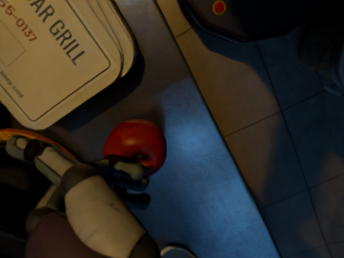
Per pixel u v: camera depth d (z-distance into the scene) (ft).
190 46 3.438
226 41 3.401
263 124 3.927
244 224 1.038
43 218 0.352
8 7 0.602
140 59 0.753
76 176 0.381
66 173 0.388
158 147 0.686
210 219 1.029
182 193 0.973
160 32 0.719
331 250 5.178
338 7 3.177
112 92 0.800
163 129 0.854
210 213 1.015
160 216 1.027
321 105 3.769
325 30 2.864
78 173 0.385
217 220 1.031
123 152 0.660
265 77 3.605
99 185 0.376
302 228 4.911
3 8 0.604
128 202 0.605
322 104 3.762
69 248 0.307
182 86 0.786
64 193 0.381
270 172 4.320
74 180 0.378
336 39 2.456
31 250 0.332
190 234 1.069
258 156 4.184
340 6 3.173
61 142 0.884
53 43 0.638
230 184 0.949
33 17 0.610
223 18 2.532
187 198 0.983
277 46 3.413
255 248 1.104
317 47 2.882
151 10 0.694
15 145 0.469
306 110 3.811
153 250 0.324
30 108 0.719
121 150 0.660
